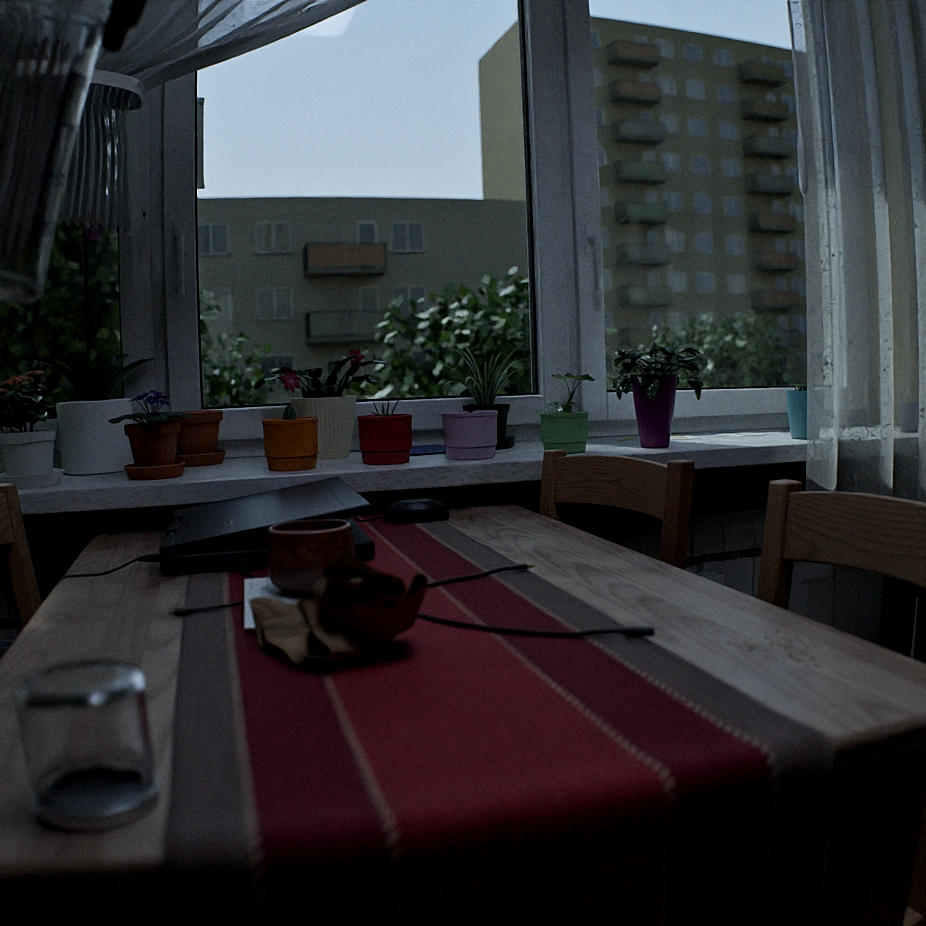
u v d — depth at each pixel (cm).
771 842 50.5
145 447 145.5
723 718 57.0
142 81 124.4
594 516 191.8
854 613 202.0
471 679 67.6
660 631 78.5
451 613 87.2
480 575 102.2
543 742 55.0
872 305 227.1
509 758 52.8
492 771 51.1
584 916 47.6
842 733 53.1
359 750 54.6
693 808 48.8
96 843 42.2
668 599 89.5
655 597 90.6
